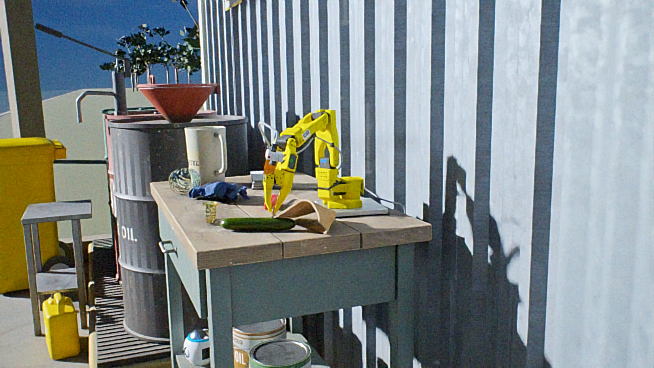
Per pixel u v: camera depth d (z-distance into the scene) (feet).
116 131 7.671
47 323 8.573
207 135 6.270
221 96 12.338
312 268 4.408
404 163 5.479
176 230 4.825
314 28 7.368
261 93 9.478
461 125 4.604
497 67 4.152
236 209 5.238
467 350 4.603
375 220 4.742
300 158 8.232
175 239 5.316
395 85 5.373
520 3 3.876
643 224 2.367
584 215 2.641
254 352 5.593
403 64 5.331
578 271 2.692
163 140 7.400
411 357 4.810
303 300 4.421
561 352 2.799
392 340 4.827
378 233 4.414
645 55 2.293
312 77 7.567
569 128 2.643
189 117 8.150
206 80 13.902
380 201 6.027
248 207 5.323
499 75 4.138
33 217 9.297
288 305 4.383
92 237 13.695
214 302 4.137
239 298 4.236
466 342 4.608
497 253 4.315
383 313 6.165
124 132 7.549
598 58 2.509
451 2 4.606
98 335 8.190
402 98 5.383
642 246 2.379
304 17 7.513
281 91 8.805
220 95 12.838
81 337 9.454
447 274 4.963
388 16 5.563
